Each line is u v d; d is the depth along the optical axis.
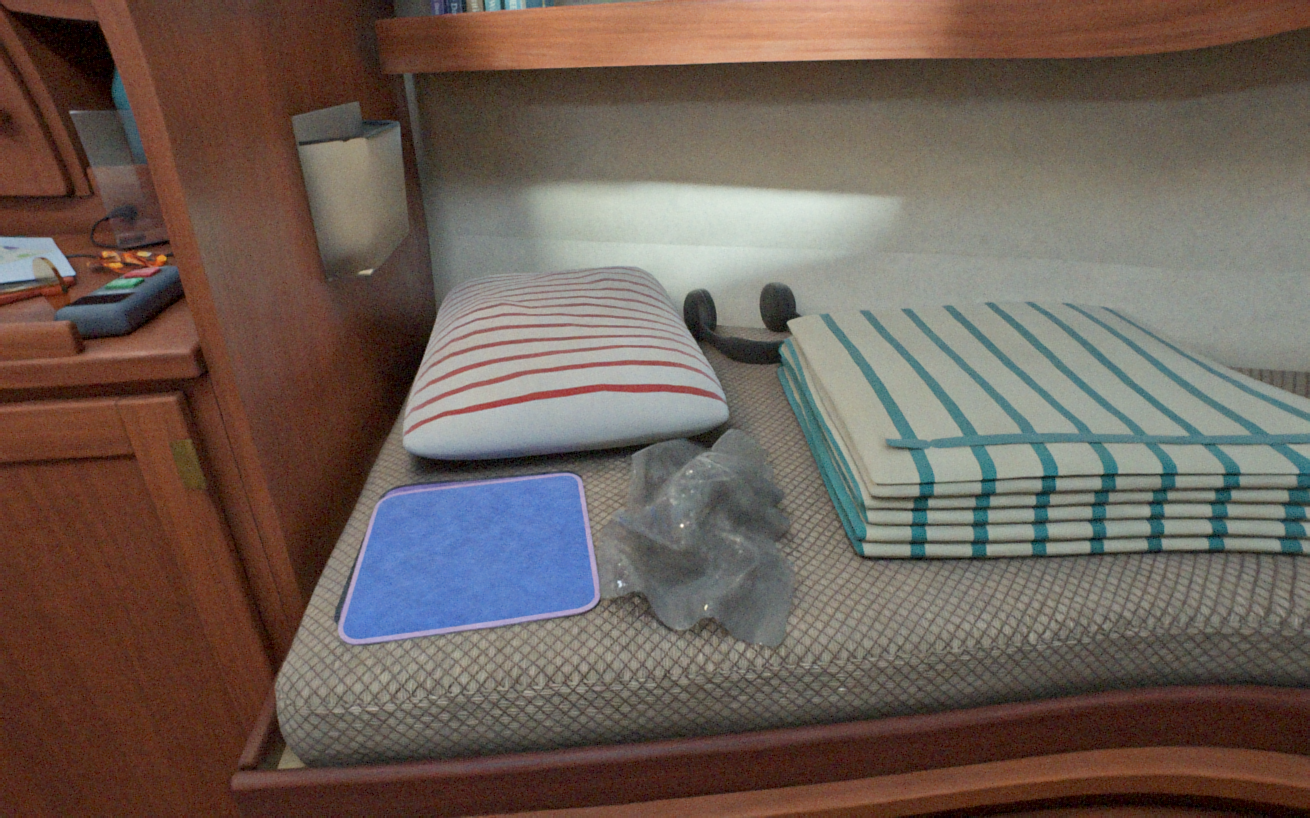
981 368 0.727
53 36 0.906
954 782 0.532
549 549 0.618
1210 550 0.585
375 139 0.797
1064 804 0.582
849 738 0.521
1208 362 0.731
